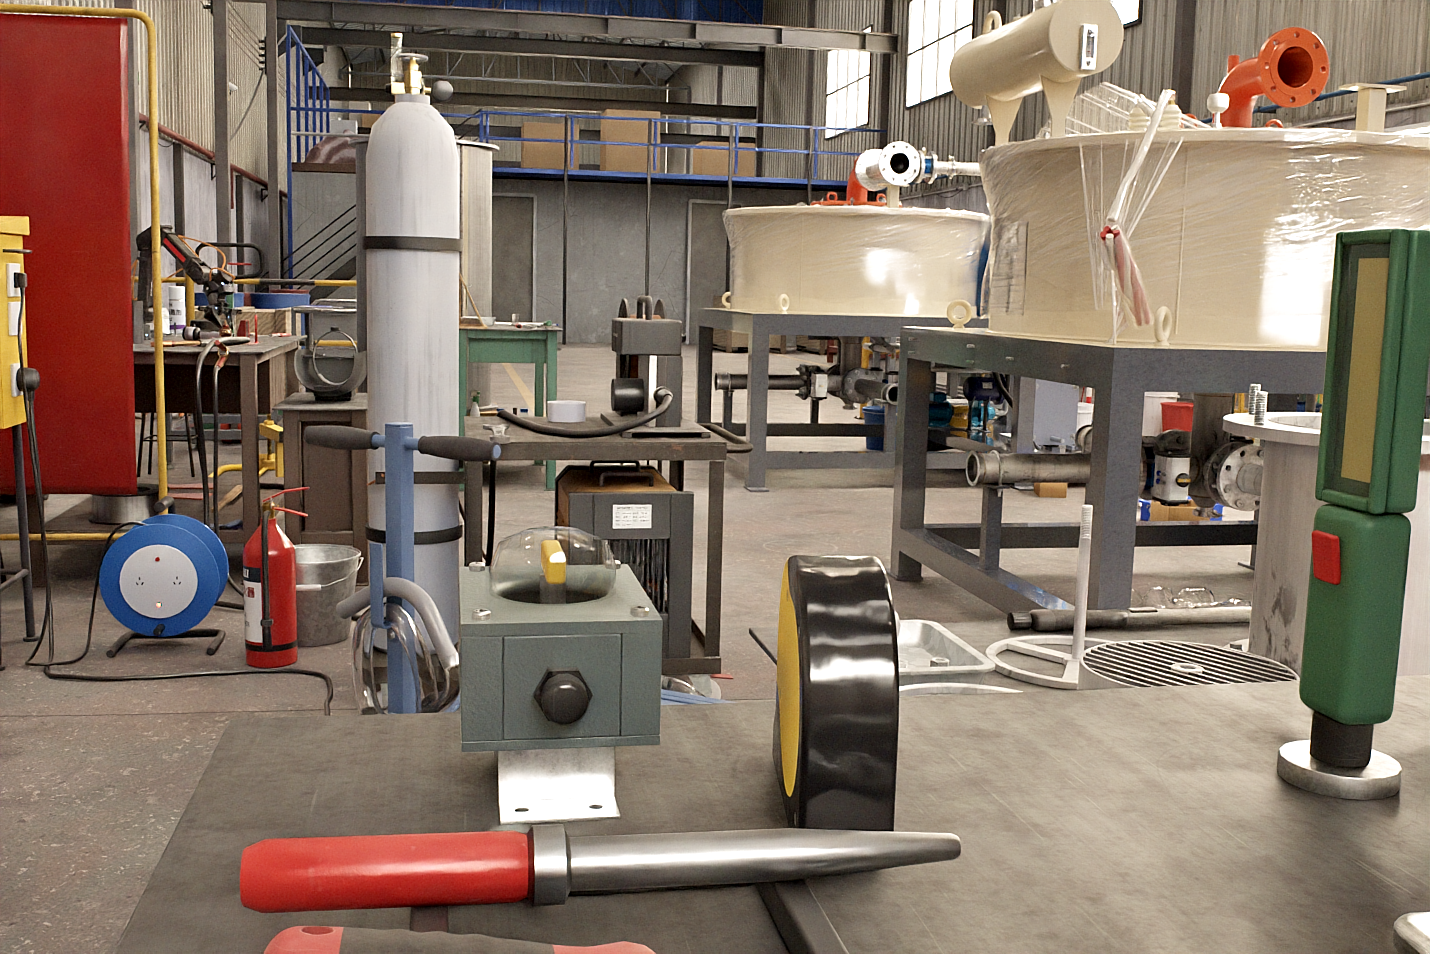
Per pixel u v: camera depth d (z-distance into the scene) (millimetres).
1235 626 1651
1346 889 491
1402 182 3449
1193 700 724
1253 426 1358
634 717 535
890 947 442
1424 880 499
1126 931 456
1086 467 4097
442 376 3237
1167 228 3540
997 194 4142
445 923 422
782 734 570
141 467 7233
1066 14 3573
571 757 557
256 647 3539
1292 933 456
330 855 423
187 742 2960
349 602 2007
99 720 3088
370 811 545
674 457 3151
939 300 7174
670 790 577
